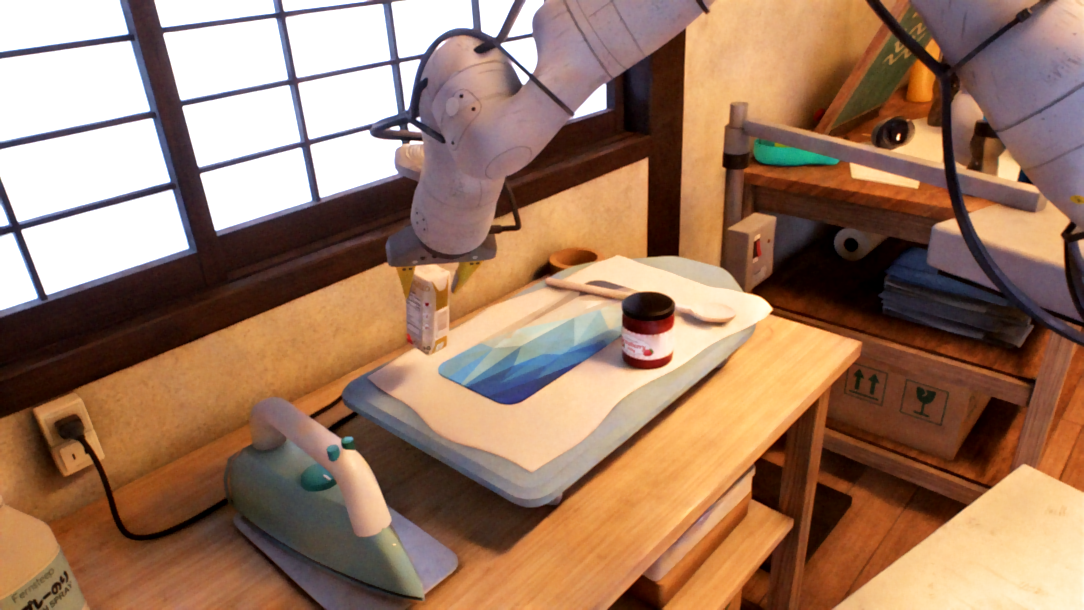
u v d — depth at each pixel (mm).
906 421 1863
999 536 740
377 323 1160
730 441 940
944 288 1766
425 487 892
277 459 812
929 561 717
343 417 1031
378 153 1176
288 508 770
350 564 738
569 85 515
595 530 814
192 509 878
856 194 1633
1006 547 727
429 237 680
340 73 1070
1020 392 1582
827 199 1716
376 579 728
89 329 876
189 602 753
